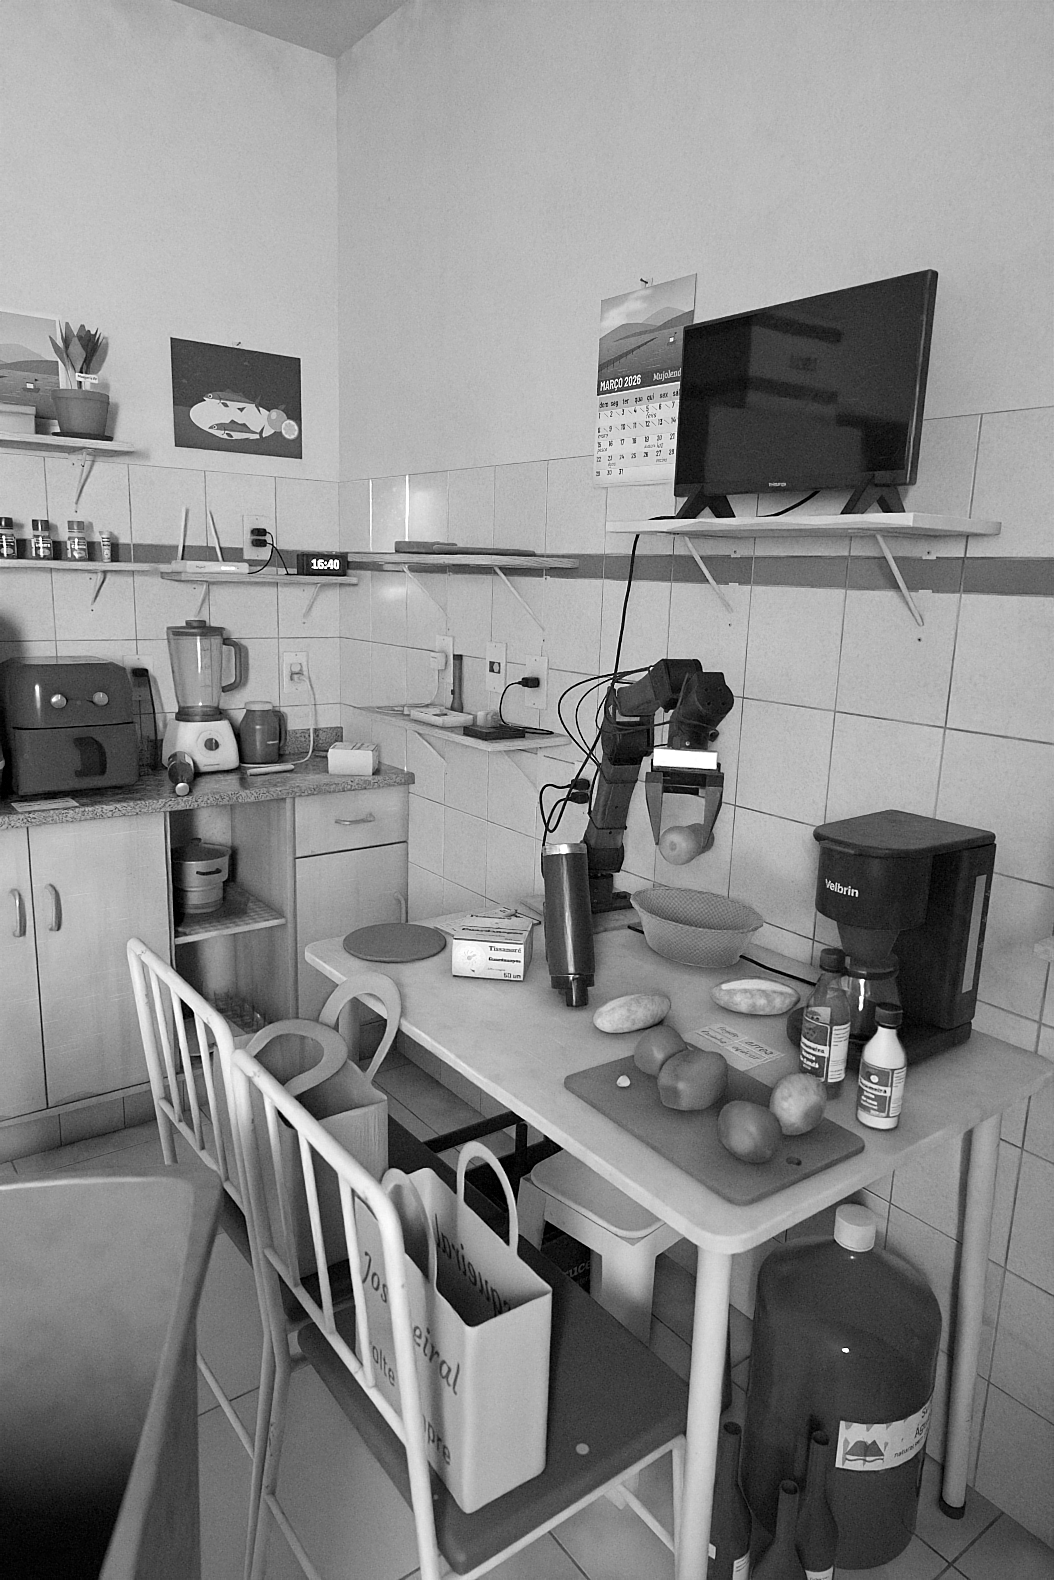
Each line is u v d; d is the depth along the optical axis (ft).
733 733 6.163
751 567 5.928
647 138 6.247
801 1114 3.879
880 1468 4.784
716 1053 4.188
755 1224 3.462
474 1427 3.389
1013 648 4.746
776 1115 3.916
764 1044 4.798
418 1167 5.451
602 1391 3.996
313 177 9.163
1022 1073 4.604
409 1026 4.896
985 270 4.684
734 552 6.010
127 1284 3.021
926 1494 5.331
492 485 7.855
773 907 6.051
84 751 7.578
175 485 8.924
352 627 9.904
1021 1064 4.691
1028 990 4.854
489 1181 7.062
